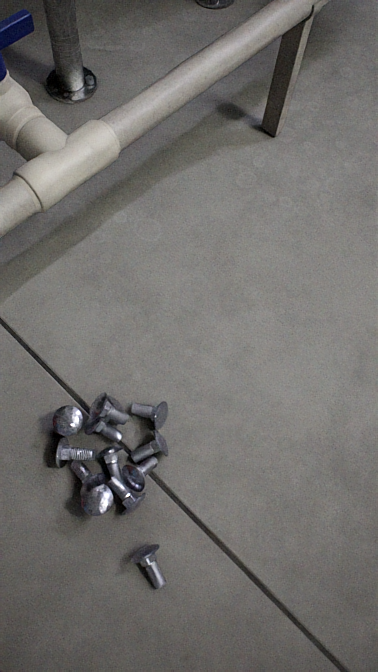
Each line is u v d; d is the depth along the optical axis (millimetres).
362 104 826
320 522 573
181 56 843
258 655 520
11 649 509
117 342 642
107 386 619
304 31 642
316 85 837
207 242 707
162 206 726
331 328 668
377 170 775
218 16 886
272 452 600
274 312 671
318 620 535
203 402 619
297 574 551
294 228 725
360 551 564
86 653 511
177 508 570
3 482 569
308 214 736
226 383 630
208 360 640
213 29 873
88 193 726
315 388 634
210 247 704
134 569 543
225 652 519
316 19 899
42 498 565
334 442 609
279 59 690
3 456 580
